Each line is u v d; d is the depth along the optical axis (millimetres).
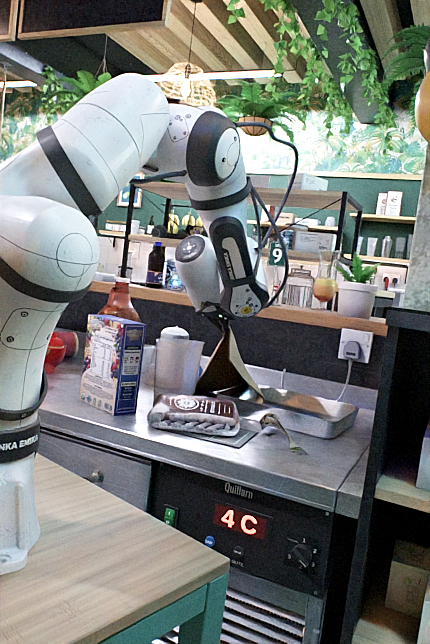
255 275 1043
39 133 634
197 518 1022
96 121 635
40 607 514
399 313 844
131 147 660
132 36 4322
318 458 1049
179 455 1019
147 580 581
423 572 973
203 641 628
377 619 960
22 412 577
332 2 2658
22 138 6869
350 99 4511
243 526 980
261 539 967
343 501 895
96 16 2305
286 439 1149
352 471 1002
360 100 4505
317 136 5303
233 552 993
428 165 1263
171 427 1101
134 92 673
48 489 774
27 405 598
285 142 977
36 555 602
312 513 930
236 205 947
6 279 516
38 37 2445
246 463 969
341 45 3538
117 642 520
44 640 471
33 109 6785
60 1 2383
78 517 702
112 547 639
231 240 970
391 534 1302
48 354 1487
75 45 5216
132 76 691
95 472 1096
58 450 1139
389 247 4856
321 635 974
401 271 5005
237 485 987
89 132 627
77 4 2345
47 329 585
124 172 662
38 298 525
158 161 776
